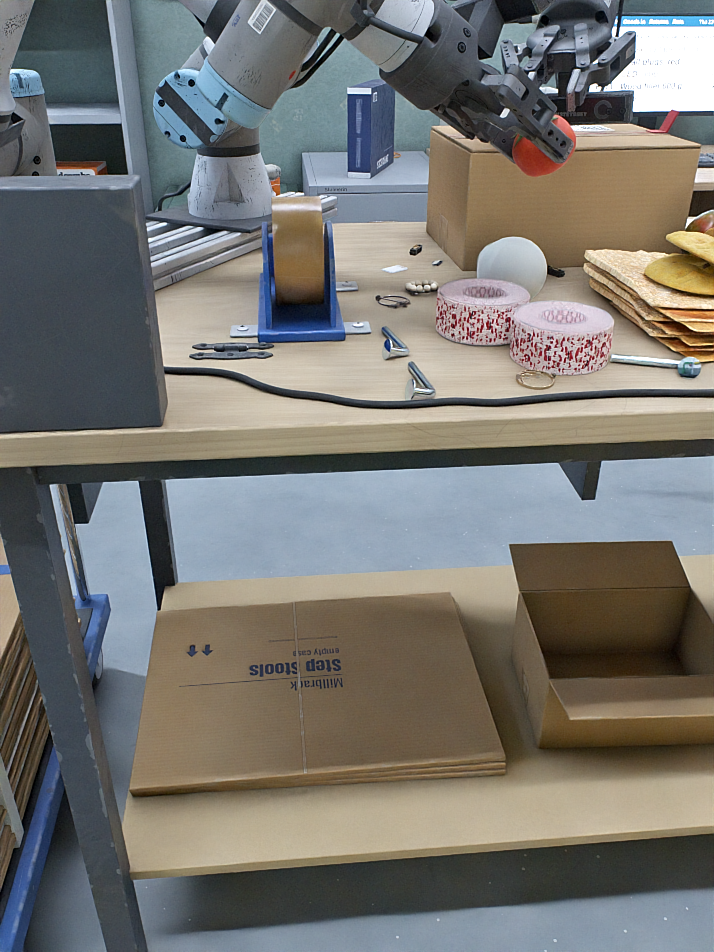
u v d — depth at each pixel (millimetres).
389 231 1262
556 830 1088
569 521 2140
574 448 764
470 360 806
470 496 2248
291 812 1111
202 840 1074
